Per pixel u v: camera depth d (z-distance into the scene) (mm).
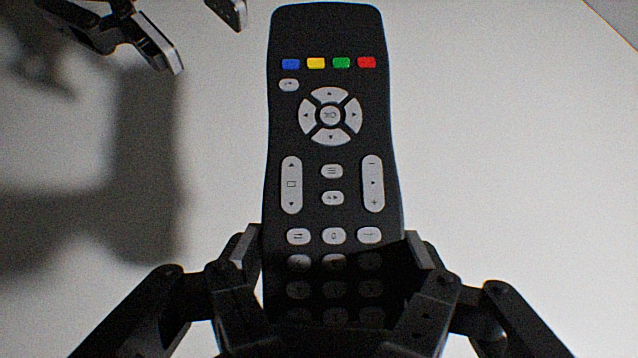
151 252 341
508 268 316
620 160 358
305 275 143
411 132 387
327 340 88
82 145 404
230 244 145
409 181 361
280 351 73
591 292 298
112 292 324
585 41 444
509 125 385
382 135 159
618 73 416
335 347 85
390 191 152
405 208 349
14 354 294
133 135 405
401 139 383
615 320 284
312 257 145
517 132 381
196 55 457
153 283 107
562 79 413
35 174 390
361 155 156
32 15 550
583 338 281
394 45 446
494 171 361
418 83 416
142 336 89
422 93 410
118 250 343
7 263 339
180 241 345
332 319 137
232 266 120
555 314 293
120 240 348
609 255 312
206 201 363
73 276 332
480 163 366
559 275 309
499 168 362
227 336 80
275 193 152
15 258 342
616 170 353
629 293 294
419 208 348
